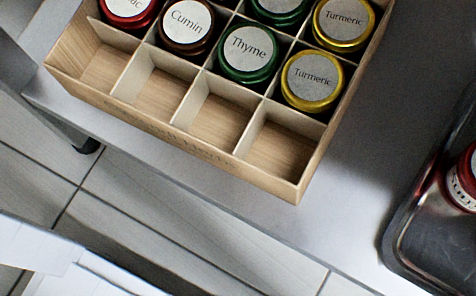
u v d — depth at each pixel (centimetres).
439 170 51.2
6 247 45.7
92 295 57.8
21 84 56.4
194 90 50.8
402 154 52.1
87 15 52.9
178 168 53.4
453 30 55.2
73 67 54.6
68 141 73.0
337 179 52.0
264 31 49.9
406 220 49.8
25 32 58.9
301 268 71.5
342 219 50.9
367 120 53.3
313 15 50.0
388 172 51.8
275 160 52.6
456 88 53.5
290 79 48.4
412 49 55.0
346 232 50.5
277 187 48.0
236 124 53.9
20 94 57.0
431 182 50.9
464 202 48.3
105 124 55.3
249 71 49.0
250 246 72.8
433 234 49.7
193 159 53.6
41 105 56.5
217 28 51.0
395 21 55.9
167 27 50.8
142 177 76.6
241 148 49.4
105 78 56.4
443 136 50.0
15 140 79.5
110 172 77.1
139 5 51.6
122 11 51.6
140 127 53.7
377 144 52.6
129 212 75.3
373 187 51.5
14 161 78.7
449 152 51.6
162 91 55.5
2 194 77.5
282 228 51.1
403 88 53.9
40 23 59.1
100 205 75.9
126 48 55.5
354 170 52.1
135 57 51.5
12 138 79.7
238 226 73.7
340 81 48.0
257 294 71.1
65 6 59.4
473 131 52.0
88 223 75.4
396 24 55.8
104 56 57.1
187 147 51.4
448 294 46.3
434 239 49.6
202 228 74.0
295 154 52.6
